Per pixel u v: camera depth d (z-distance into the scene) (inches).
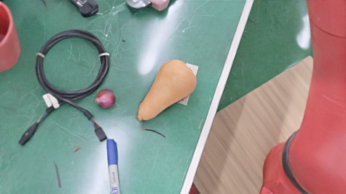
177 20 33.38
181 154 29.68
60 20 33.20
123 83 31.46
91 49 32.38
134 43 32.62
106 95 29.76
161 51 32.42
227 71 31.92
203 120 30.57
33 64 31.86
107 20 33.27
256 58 67.73
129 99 31.03
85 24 33.12
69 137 29.97
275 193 33.91
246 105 37.25
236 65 67.25
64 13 33.42
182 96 29.64
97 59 32.10
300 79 38.20
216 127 36.51
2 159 29.34
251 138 36.23
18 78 31.45
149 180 29.02
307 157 20.81
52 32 32.83
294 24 70.00
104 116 30.55
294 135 30.58
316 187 20.94
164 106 29.72
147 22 33.27
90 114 30.18
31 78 31.47
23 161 29.32
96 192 28.68
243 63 67.39
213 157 35.60
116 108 30.77
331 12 16.16
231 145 35.98
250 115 36.94
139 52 32.36
